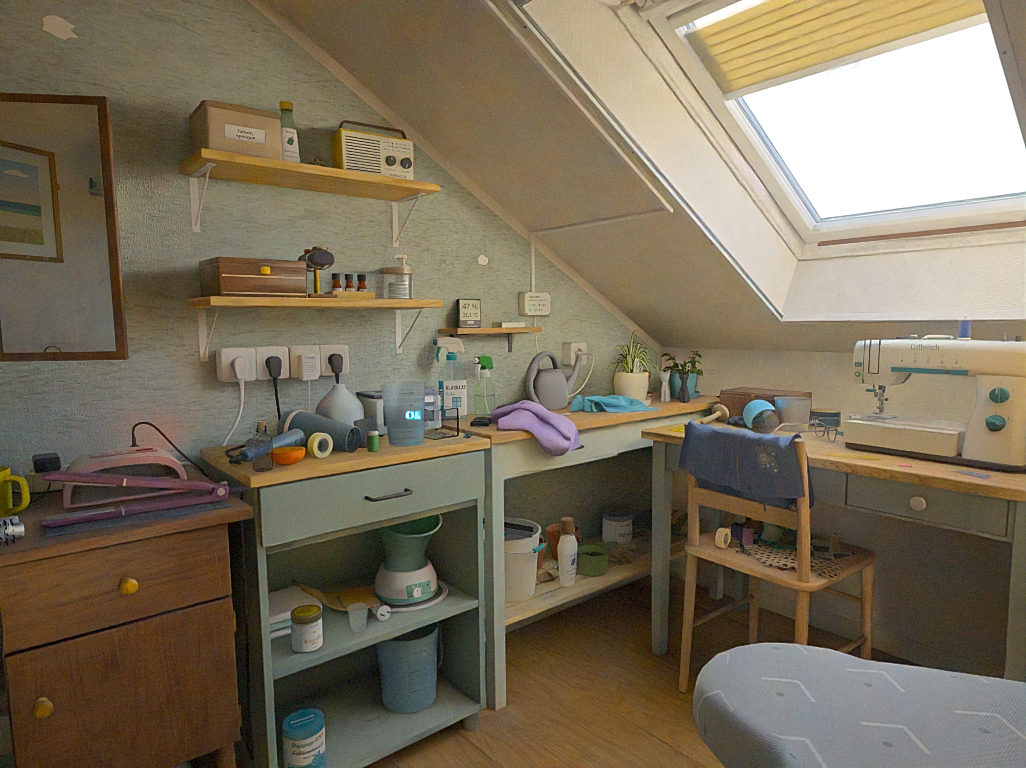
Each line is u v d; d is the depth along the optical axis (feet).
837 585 7.301
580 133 5.284
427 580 5.481
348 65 5.638
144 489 4.223
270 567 5.510
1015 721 1.142
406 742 5.175
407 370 6.353
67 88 4.450
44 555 3.262
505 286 7.061
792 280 7.124
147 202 4.812
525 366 7.338
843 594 6.071
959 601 6.378
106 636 3.524
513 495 7.374
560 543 6.636
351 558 5.995
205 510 3.833
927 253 6.192
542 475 7.643
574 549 6.666
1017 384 4.698
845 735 1.110
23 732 3.317
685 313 7.653
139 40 4.699
